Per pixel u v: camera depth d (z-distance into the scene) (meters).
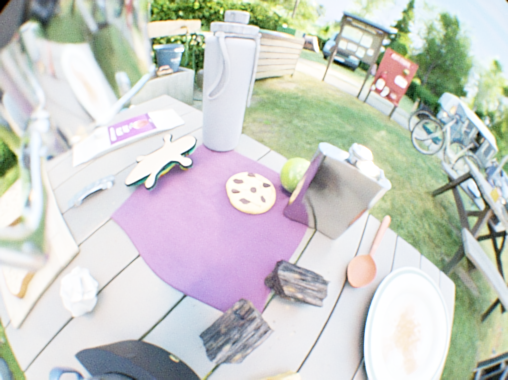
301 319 0.186
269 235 0.250
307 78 3.729
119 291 0.161
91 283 0.135
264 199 0.272
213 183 0.287
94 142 0.283
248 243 0.237
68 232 0.171
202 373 0.130
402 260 0.261
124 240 0.200
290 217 0.267
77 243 0.175
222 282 0.198
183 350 0.142
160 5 1.147
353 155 0.175
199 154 0.323
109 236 0.197
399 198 1.548
